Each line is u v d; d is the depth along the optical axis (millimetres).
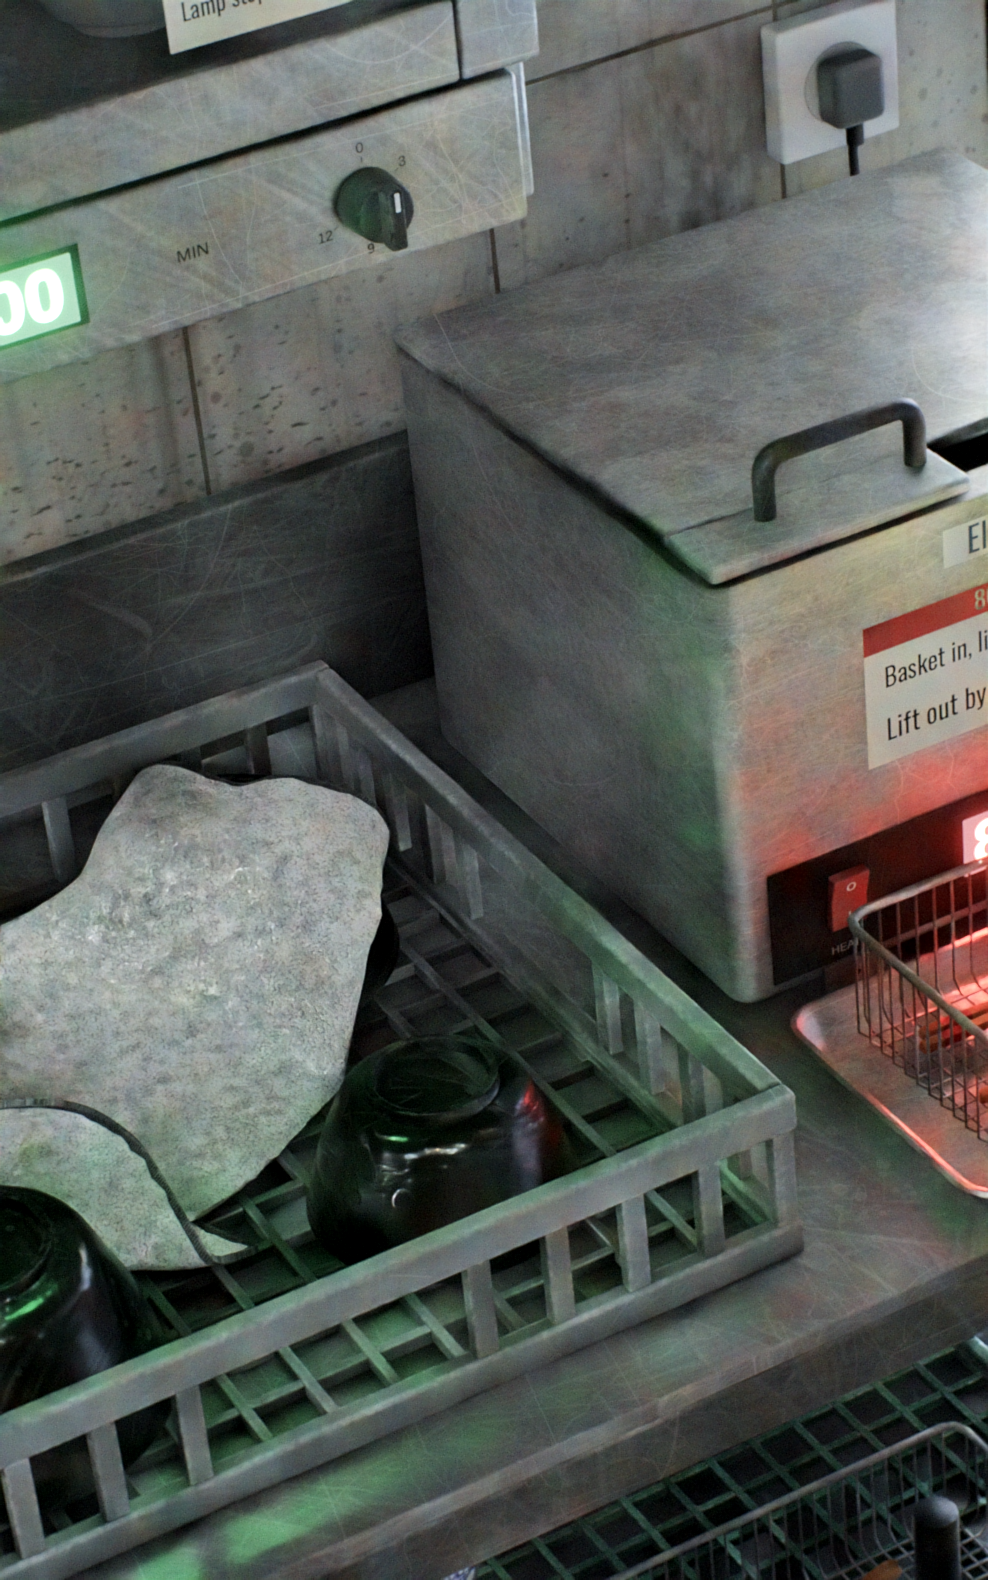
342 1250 1961
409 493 2374
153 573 2311
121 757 2231
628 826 2153
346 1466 1858
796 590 1990
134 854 2111
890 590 2020
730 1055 1932
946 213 2270
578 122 2340
